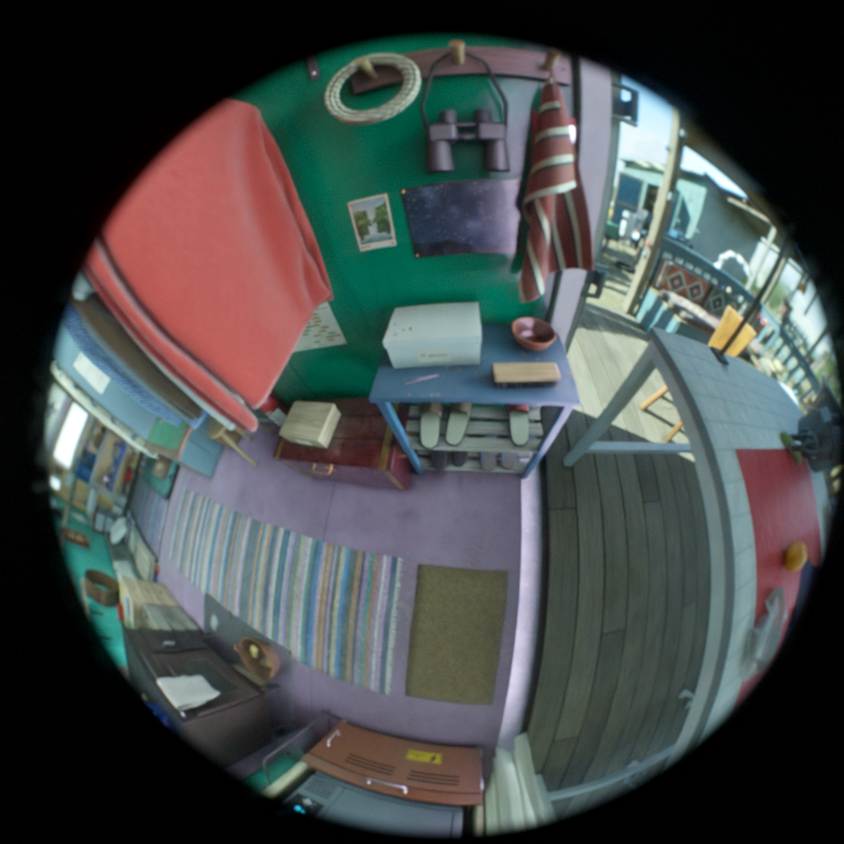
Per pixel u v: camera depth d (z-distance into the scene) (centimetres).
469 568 91.5
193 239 12.4
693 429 29.2
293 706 51.1
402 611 83.9
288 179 23.2
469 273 54.3
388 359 65.4
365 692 61.9
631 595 71.1
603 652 60.1
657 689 35.8
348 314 68.5
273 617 80.2
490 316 66.6
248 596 85.1
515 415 87.2
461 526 101.0
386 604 85.6
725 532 17.2
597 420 74.2
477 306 58.2
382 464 83.5
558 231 37.0
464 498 107.2
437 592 87.1
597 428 74.2
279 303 37.5
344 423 94.5
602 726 34.2
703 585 58.3
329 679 64.5
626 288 200.0
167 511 114.9
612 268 223.7
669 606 61.0
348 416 96.1
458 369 60.4
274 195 22.7
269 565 95.2
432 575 91.1
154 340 12.5
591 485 101.6
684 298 119.5
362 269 53.9
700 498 83.3
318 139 18.2
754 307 15.1
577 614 73.4
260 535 104.1
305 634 76.9
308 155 21.4
